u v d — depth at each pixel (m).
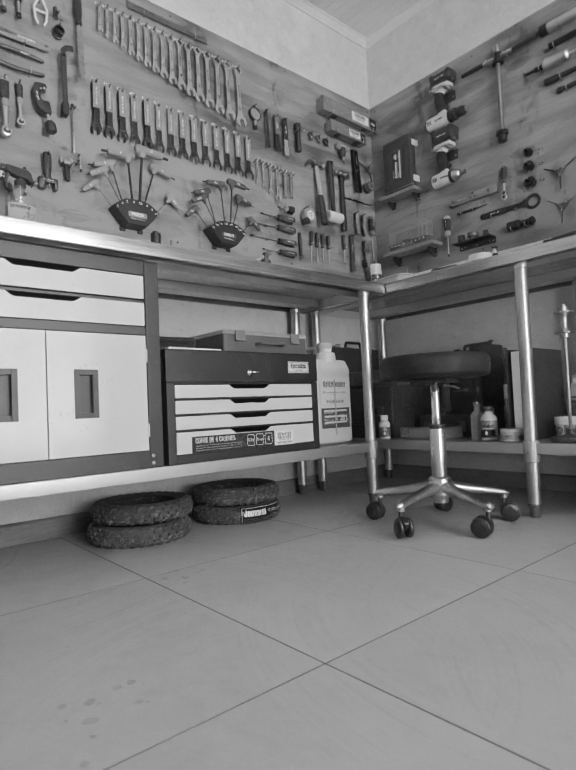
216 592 1.158
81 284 1.392
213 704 0.718
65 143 1.841
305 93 2.610
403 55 2.770
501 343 2.381
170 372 1.544
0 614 1.084
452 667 0.788
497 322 2.394
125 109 1.963
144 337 1.498
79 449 1.365
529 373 1.735
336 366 2.064
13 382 1.272
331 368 2.041
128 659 0.861
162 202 2.070
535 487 1.721
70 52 1.871
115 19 1.965
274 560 1.381
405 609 1.016
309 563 1.341
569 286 2.161
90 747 0.637
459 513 1.849
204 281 1.968
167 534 1.599
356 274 2.775
